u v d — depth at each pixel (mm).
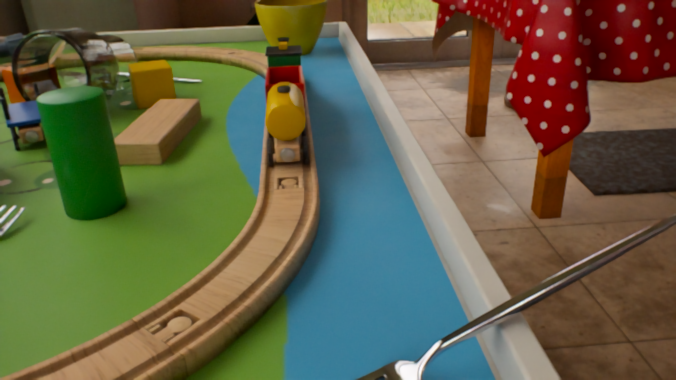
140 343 246
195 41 901
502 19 1553
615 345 1094
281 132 405
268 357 253
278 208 357
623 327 1140
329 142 491
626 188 1683
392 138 467
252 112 573
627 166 1835
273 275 290
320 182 418
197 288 287
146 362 237
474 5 1783
